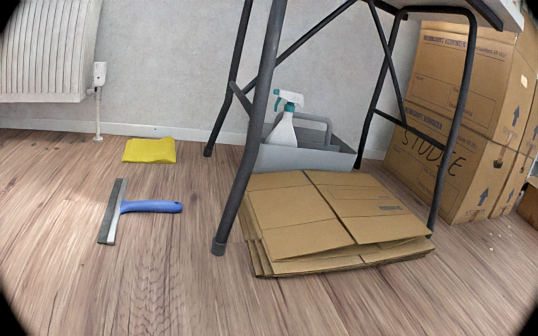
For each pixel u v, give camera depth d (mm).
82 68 652
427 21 865
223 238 479
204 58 878
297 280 472
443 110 836
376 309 422
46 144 692
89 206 507
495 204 848
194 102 938
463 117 747
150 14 752
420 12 676
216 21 828
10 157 549
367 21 951
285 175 753
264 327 361
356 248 538
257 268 469
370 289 472
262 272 462
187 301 374
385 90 1114
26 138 685
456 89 771
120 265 396
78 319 265
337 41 965
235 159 918
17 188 452
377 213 632
